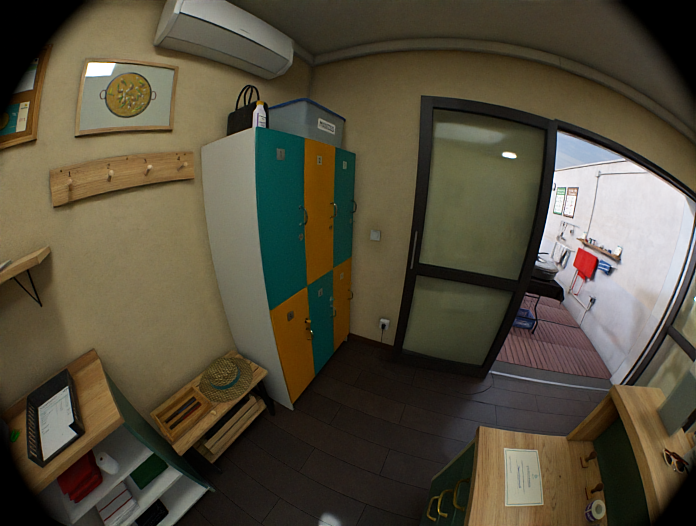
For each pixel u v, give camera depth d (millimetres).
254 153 700
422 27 753
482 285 1347
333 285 1563
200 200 913
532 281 1887
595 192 1983
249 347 1245
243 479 839
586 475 271
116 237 555
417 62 1000
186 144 734
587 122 663
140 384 694
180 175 751
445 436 1181
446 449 1088
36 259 170
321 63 1215
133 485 382
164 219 756
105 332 539
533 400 1322
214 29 430
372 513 741
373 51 1035
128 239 610
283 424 1252
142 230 665
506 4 348
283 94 1153
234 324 1220
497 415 1270
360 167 1492
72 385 320
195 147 784
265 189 789
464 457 619
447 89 1020
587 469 288
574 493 241
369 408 1429
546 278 1845
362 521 698
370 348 2049
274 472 925
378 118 1289
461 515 374
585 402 1122
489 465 444
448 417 1322
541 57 595
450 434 1190
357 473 973
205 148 801
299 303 1202
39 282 246
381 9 635
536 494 302
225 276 1066
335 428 1265
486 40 707
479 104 909
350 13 684
